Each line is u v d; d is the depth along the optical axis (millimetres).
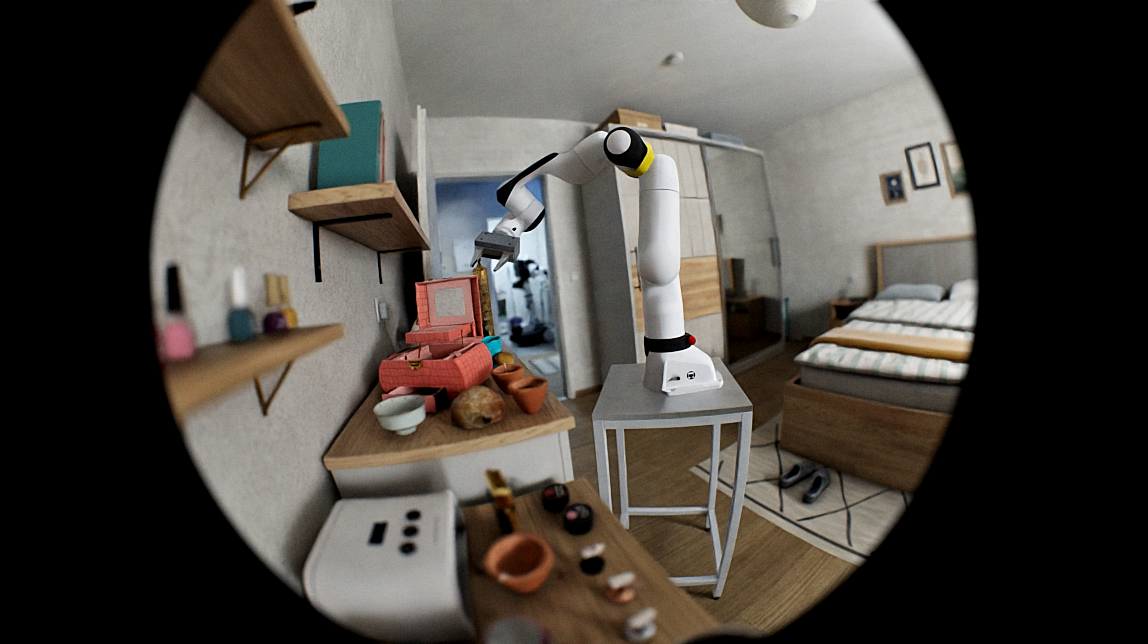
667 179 737
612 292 2348
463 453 434
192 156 153
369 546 209
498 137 2432
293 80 203
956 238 1175
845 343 1164
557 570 267
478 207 4088
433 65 1599
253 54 142
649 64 1850
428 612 157
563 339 2578
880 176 1894
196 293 172
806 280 2874
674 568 770
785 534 748
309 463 331
